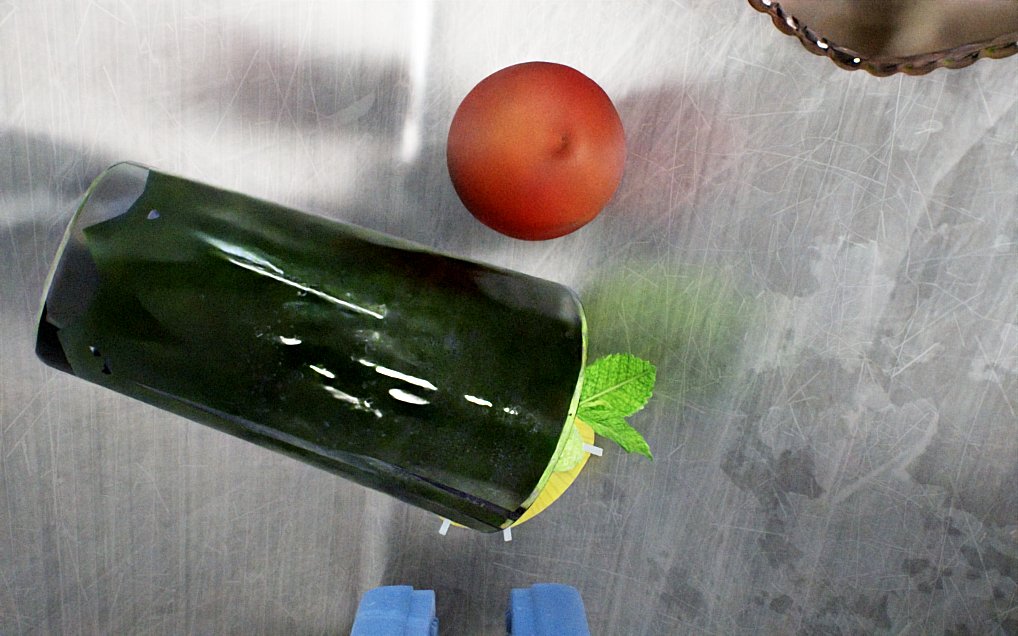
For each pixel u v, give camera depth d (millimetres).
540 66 229
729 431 272
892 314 233
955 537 237
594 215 243
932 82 216
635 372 241
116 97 229
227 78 254
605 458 305
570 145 214
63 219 228
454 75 310
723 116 250
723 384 269
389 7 298
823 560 262
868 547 252
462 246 326
